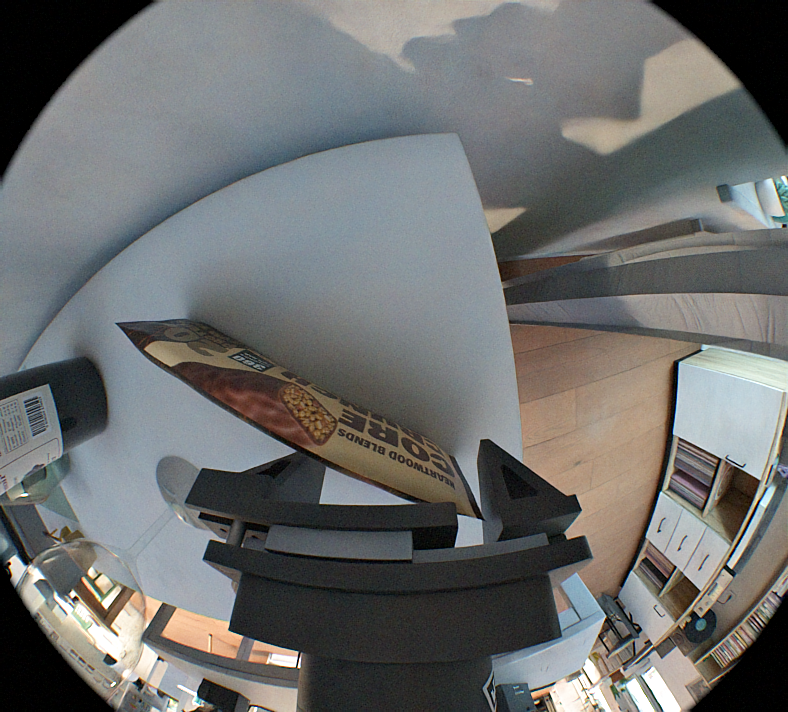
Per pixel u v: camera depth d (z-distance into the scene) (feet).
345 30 0.168
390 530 0.212
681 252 0.317
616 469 3.588
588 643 0.667
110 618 1.456
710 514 2.233
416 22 0.166
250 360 0.394
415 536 0.219
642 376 3.319
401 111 0.407
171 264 0.434
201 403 0.490
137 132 0.179
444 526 0.208
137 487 0.521
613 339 3.182
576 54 0.182
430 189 0.444
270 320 0.471
